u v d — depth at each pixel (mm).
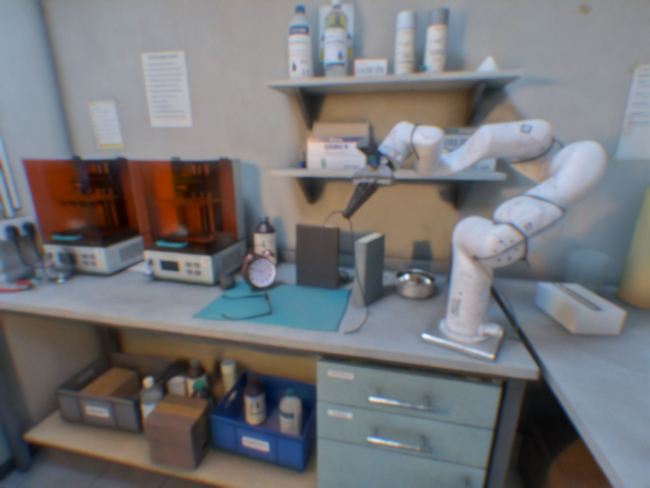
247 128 1404
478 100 1076
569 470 1001
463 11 1124
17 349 1448
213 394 1659
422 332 926
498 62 1143
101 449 1352
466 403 852
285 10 1243
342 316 1010
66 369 1675
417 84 1088
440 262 1354
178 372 1823
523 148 821
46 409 1589
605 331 918
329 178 1388
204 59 1362
